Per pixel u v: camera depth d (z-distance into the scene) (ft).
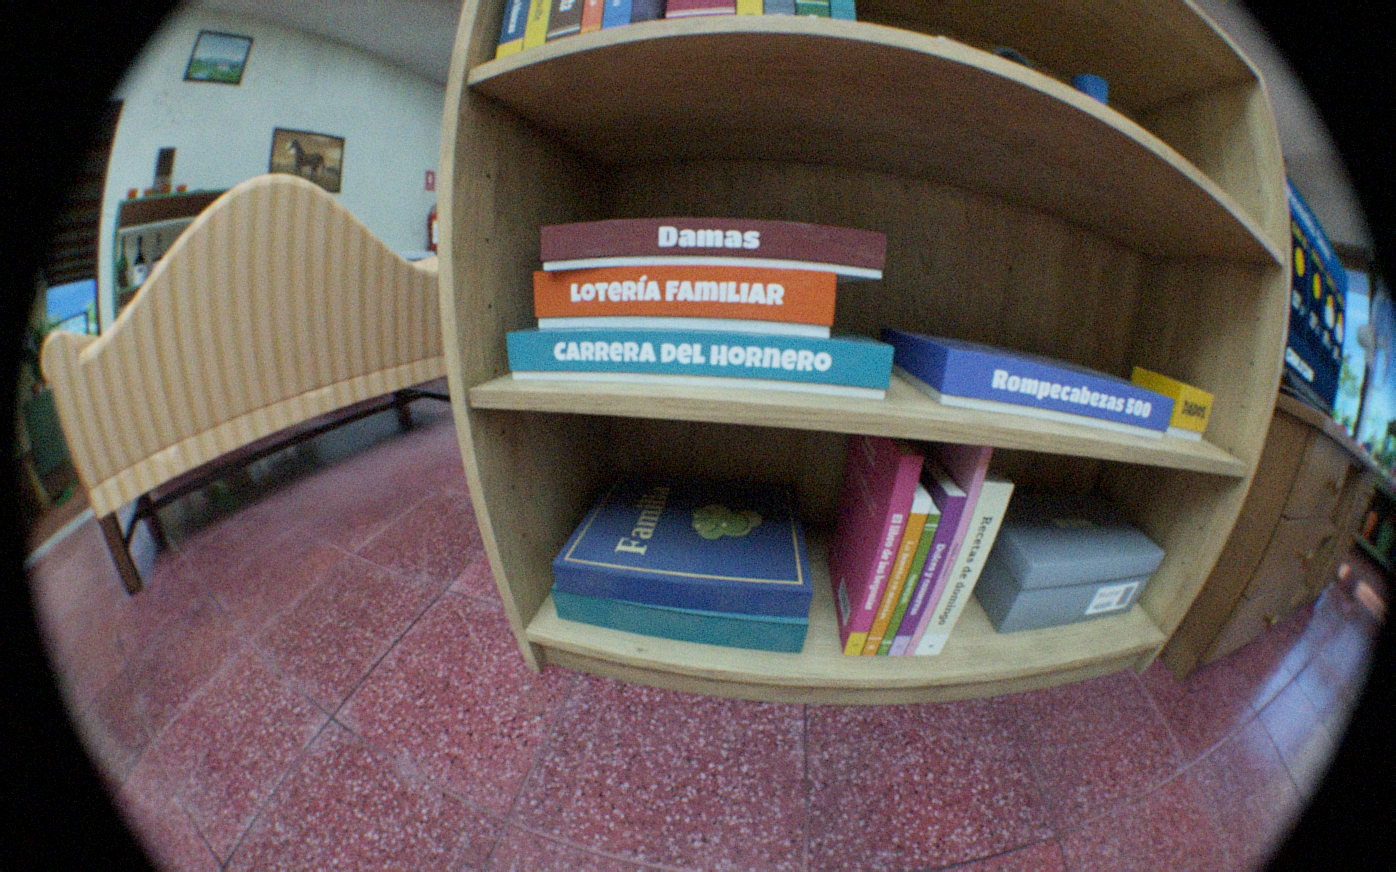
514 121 0.931
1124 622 1.199
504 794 0.942
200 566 1.331
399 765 0.913
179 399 1.253
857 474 1.485
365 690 1.159
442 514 2.591
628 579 1.331
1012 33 0.865
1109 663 1.179
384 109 5.434
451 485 3.021
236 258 1.425
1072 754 0.906
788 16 0.552
